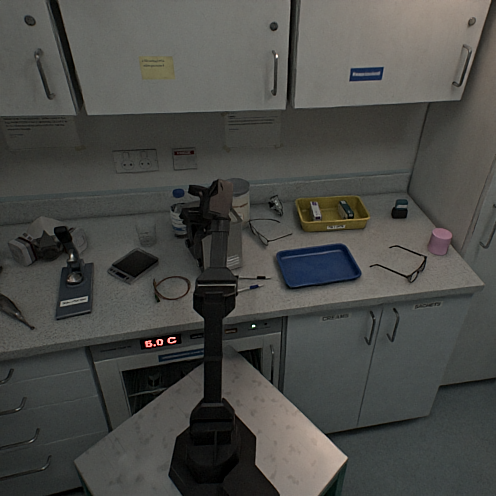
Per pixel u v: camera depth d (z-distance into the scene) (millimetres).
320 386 1656
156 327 1265
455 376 2046
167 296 1363
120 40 1139
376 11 1231
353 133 1744
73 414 1436
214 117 1585
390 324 1533
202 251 1364
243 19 1169
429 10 1262
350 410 1792
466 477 1855
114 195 1652
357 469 1851
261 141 1676
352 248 1591
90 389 1389
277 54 1237
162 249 1545
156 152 1615
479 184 1474
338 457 1136
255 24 1182
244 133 1643
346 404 1762
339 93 1342
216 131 1617
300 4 1178
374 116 1721
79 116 1490
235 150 1676
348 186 1852
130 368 1380
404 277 1477
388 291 1419
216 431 1033
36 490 1613
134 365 1376
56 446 1505
